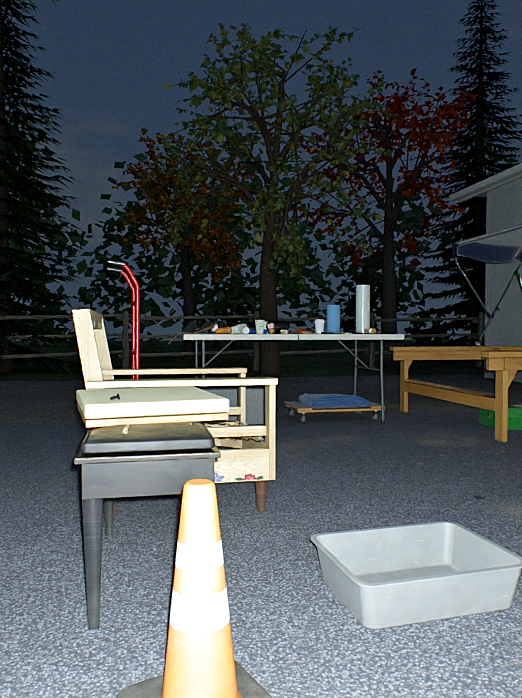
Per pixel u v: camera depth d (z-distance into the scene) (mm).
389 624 1441
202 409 1721
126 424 1639
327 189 10143
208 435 1512
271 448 2352
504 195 9141
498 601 1525
